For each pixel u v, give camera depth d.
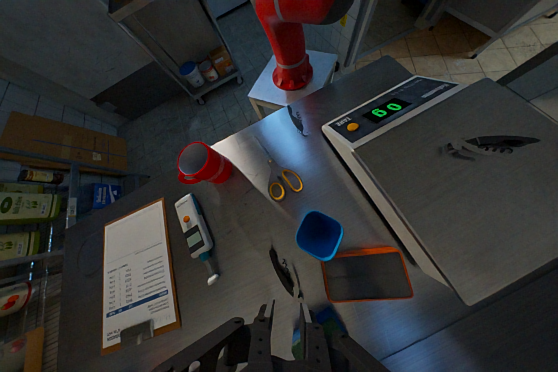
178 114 1.688
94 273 0.337
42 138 1.124
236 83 1.662
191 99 1.722
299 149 0.335
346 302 0.240
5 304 0.640
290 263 0.272
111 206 0.386
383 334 0.219
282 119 0.367
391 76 0.349
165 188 0.370
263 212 0.308
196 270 0.298
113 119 1.729
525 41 1.205
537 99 0.507
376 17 1.590
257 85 0.653
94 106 1.526
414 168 0.201
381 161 0.212
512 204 0.169
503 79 0.556
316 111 0.356
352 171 0.284
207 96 1.686
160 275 0.304
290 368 0.064
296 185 0.313
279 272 0.259
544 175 0.172
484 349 0.168
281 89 0.621
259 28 1.897
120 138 1.678
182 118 1.655
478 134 0.199
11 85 1.121
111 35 1.124
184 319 0.275
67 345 0.299
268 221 0.301
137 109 1.702
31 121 1.116
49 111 1.275
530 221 0.162
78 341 0.297
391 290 0.220
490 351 0.164
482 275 0.156
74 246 0.370
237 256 0.292
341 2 0.267
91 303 0.317
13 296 0.664
